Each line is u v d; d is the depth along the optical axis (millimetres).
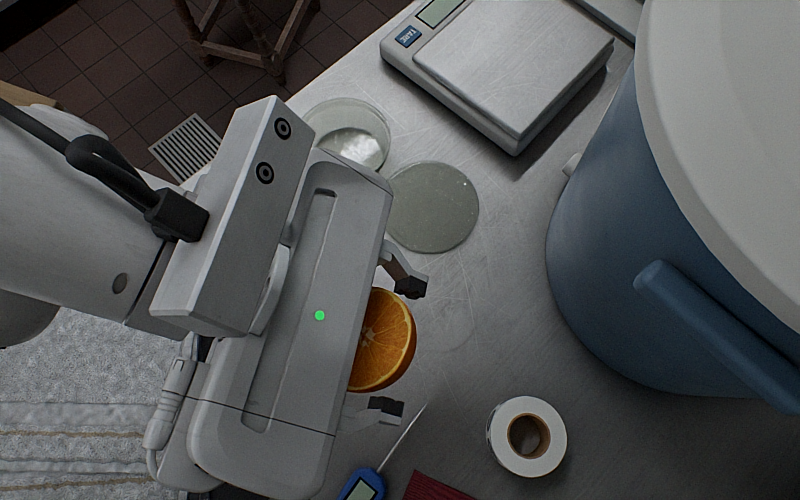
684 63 256
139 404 510
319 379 271
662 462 507
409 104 647
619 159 334
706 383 404
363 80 659
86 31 1826
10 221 197
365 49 675
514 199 602
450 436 516
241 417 246
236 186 172
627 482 501
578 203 435
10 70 1771
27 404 510
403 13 695
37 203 201
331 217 301
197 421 234
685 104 250
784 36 247
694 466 505
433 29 643
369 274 306
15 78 1760
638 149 304
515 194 604
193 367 249
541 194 604
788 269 223
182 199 163
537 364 539
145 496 489
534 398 495
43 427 503
